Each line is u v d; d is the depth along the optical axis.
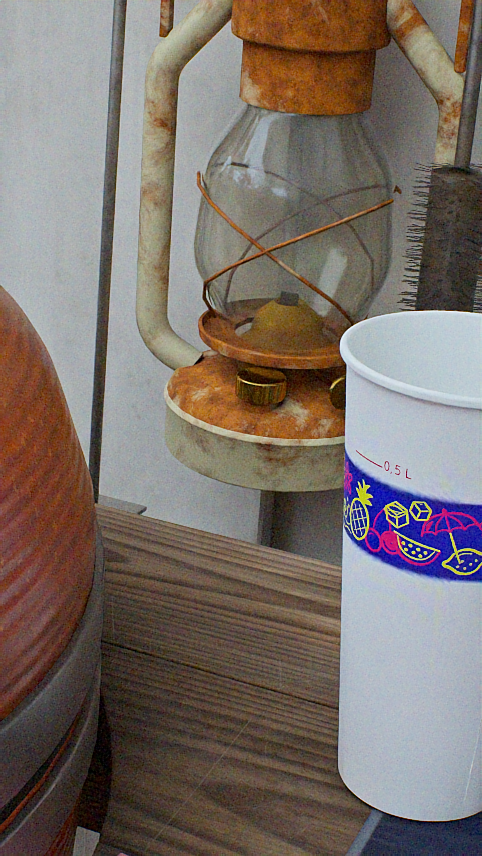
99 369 0.884
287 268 0.782
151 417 0.976
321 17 0.749
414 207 0.886
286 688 0.638
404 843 0.547
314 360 0.811
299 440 0.810
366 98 0.789
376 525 0.520
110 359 0.974
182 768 0.581
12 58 0.957
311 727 0.613
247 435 0.812
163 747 0.593
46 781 0.495
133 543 0.750
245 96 0.791
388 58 0.864
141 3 0.888
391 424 0.501
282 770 0.585
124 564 0.729
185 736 0.601
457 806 0.557
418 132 0.871
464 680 0.531
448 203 0.755
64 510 0.498
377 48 0.771
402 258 0.899
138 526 0.767
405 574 0.518
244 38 0.771
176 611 0.691
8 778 0.458
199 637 0.671
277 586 0.719
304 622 0.690
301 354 0.824
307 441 0.811
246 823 0.553
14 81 0.962
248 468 0.819
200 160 0.905
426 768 0.548
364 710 0.552
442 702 0.535
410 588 0.519
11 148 0.979
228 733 0.605
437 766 0.547
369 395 0.506
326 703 0.631
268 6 0.754
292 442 0.810
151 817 0.553
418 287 0.779
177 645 0.664
